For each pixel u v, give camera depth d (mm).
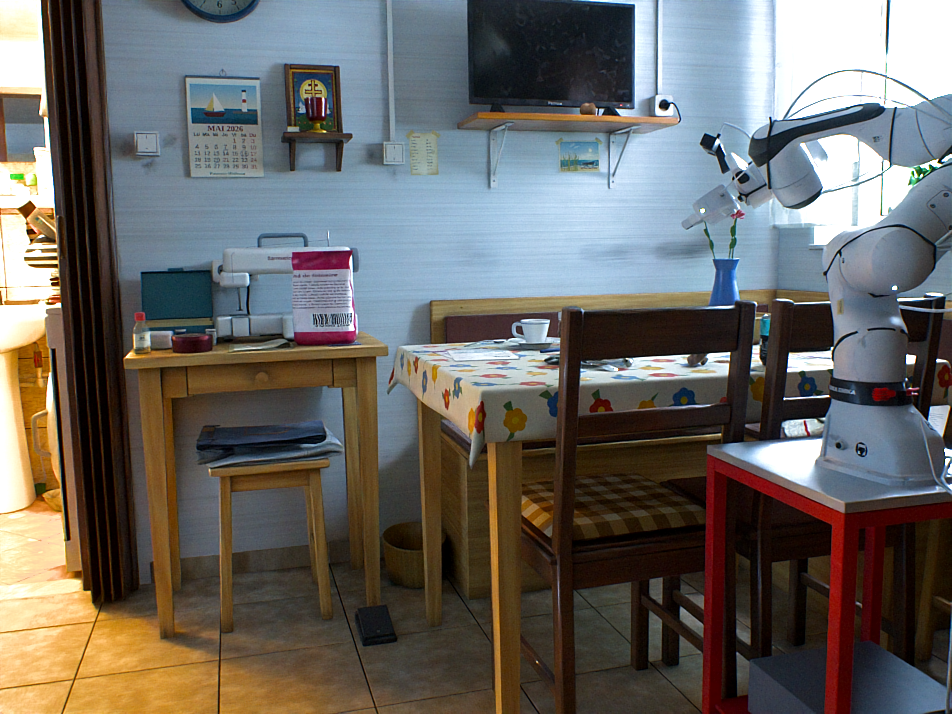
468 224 2750
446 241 2736
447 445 2596
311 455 2270
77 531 2646
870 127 1549
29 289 3553
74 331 2335
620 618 2302
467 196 2739
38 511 3353
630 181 2889
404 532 2751
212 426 2406
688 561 1614
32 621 2336
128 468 2500
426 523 2227
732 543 1628
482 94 2586
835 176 2607
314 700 1904
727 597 1631
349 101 2603
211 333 2318
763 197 1796
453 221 2735
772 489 1351
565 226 2842
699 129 2938
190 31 2457
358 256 2464
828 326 1582
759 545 1642
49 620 2342
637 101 2864
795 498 1293
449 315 2731
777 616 2294
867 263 1274
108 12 2392
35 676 2027
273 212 2578
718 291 2360
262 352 2174
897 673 1477
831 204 2616
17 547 2938
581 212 2853
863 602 1666
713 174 2972
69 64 2276
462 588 2504
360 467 2336
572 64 2654
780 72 2801
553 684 1584
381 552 2788
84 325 2333
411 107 2657
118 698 1923
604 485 1835
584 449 2453
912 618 1744
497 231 2779
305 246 2457
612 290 2916
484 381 1609
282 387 2240
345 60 2586
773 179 1694
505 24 2581
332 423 2700
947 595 2179
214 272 2511
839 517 1194
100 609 2417
